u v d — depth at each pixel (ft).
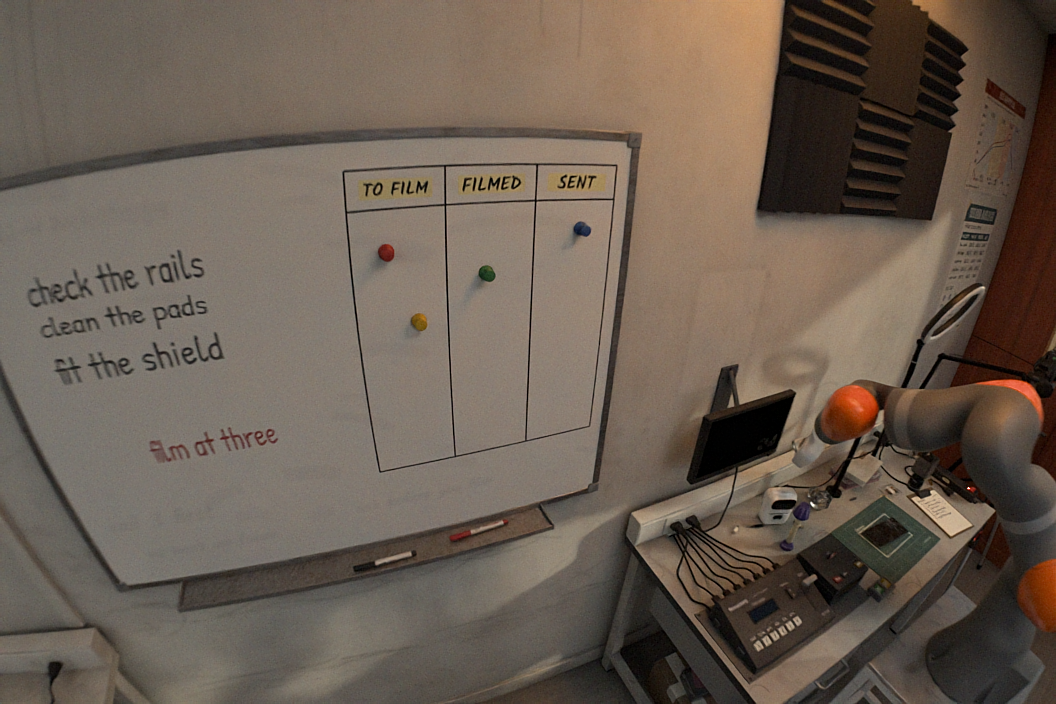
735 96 2.807
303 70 1.862
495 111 2.303
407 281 2.458
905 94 3.328
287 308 2.253
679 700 4.372
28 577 2.160
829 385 4.856
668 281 3.243
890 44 3.052
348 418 2.655
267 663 3.343
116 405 2.040
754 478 4.560
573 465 3.569
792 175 3.168
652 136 2.711
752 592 3.403
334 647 3.554
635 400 3.618
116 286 1.834
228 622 2.998
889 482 4.856
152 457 2.235
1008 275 5.841
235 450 2.438
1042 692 4.032
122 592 2.522
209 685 3.203
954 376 6.952
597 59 2.374
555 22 2.199
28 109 1.376
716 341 3.715
